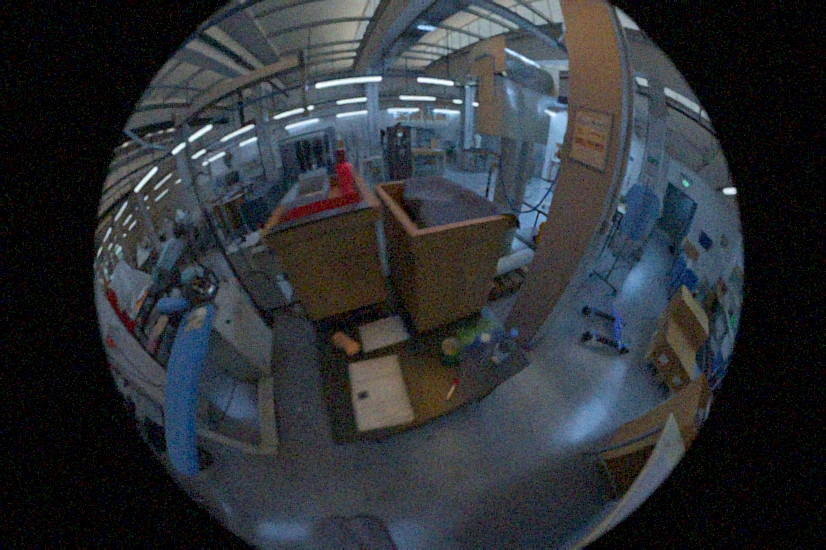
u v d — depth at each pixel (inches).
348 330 35.75
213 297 34.82
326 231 22.70
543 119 48.43
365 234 25.96
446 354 28.42
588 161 26.74
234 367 41.70
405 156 207.48
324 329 35.64
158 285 36.25
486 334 34.49
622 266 87.93
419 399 25.89
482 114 48.86
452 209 32.48
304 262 24.43
